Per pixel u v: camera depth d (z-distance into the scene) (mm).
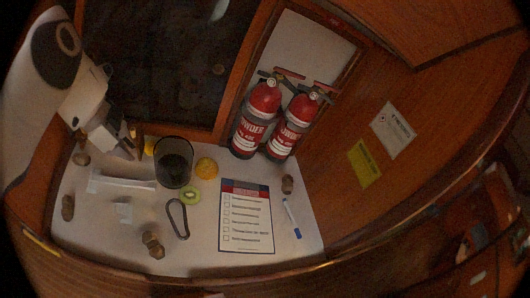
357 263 1508
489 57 133
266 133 680
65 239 180
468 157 202
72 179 284
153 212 386
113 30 324
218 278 330
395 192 358
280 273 393
